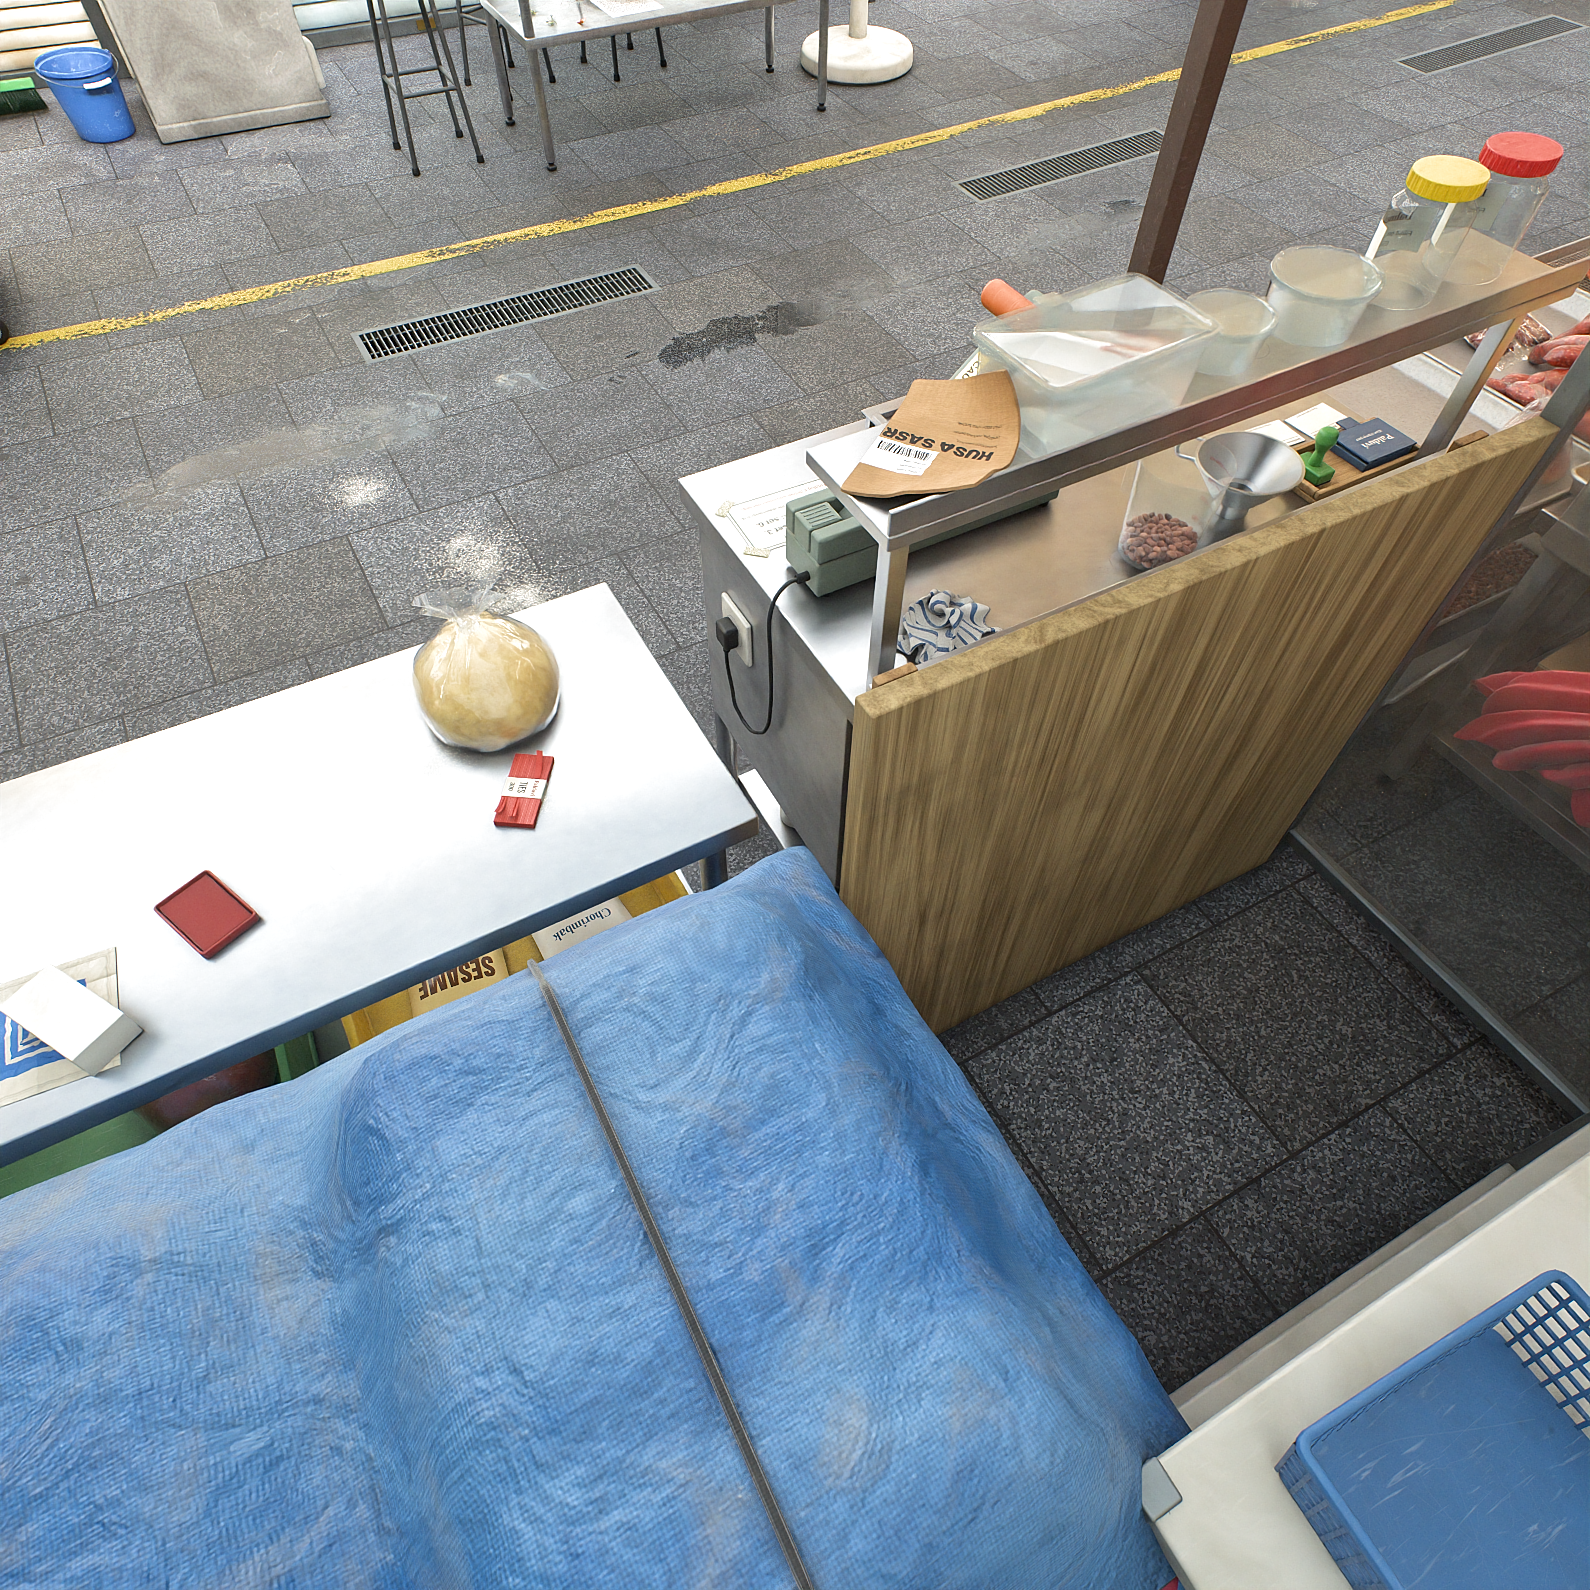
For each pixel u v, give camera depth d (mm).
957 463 1099
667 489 2906
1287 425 1629
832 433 1618
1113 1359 846
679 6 3964
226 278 3574
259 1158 946
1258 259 3683
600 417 3113
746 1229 748
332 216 3851
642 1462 669
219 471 2938
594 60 4761
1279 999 1971
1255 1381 1177
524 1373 693
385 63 4708
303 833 1291
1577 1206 895
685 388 3207
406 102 4463
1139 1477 767
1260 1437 792
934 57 4798
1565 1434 793
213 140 4211
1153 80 4624
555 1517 655
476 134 4286
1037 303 1256
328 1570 762
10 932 1207
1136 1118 1832
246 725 1397
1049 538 1467
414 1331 736
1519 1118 1840
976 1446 665
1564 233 3766
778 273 3633
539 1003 856
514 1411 682
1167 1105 1846
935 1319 716
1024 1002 1964
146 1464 754
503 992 896
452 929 1209
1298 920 2075
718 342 3366
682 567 2709
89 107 4070
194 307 3455
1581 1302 761
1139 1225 1725
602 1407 684
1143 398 1180
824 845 1608
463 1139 786
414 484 2912
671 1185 766
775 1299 719
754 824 1318
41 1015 1098
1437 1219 1679
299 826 1297
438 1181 771
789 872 1120
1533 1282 765
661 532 2794
